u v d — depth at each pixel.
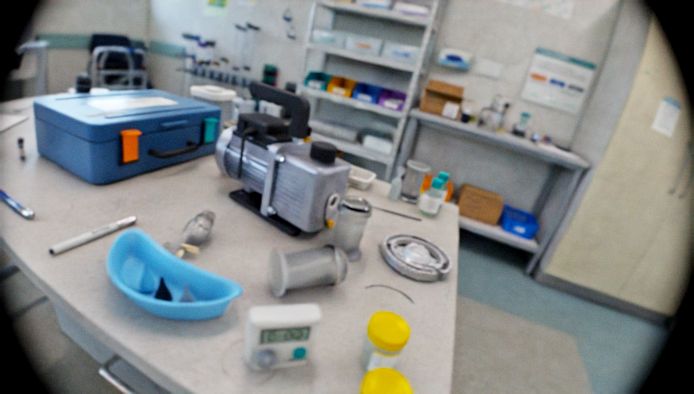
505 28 2.197
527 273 2.187
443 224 0.745
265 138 0.560
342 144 2.493
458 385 1.239
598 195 1.794
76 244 0.396
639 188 1.692
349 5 2.144
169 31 3.208
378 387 0.258
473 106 2.443
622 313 1.956
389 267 0.532
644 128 1.594
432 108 2.182
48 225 0.421
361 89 2.500
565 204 1.966
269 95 0.569
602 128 1.828
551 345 1.557
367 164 2.893
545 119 2.286
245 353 0.310
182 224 0.513
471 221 2.286
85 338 0.404
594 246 1.884
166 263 0.384
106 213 0.488
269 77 2.842
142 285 0.356
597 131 1.888
